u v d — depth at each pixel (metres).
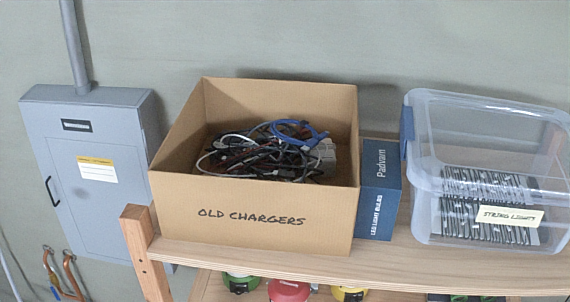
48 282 1.543
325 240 0.679
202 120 0.905
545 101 0.905
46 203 1.379
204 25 0.941
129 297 1.614
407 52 0.905
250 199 0.648
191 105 0.823
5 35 1.021
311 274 0.670
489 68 0.890
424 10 0.846
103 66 1.038
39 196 1.366
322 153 0.832
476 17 0.832
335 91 0.863
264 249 0.707
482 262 0.678
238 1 0.898
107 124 1.021
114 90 1.050
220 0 0.902
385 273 0.669
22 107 1.034
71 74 1.065
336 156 0.900
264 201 0.647
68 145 1.082
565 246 0.691
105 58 1.024
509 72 0.885
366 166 0.702
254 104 0.902
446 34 0.866
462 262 0.680
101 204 1.189
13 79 1.102
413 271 0.670
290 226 0.670
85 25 0.978
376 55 0.921
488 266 0.670
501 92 0.916
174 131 0.741
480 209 0.638
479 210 0.639
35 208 1.408
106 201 1.178
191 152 0.847
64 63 1.048
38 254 1.576
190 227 0.699
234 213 0.668
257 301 1.049
